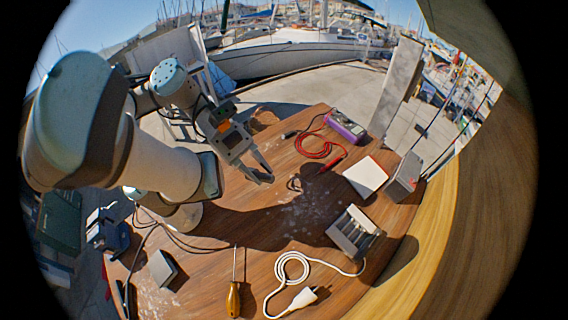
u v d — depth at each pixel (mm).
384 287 198
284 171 451
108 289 536
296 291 257
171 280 249
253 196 405
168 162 145
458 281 52
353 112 2113
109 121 52
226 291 255
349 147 500
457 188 185
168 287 239
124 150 76
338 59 4431
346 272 272
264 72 4194
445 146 1667
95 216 221
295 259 303
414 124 1989
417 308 81
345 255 298
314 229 345
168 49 1391
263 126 1579
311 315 217
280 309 231
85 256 644
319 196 398
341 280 262
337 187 411
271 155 489
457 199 167
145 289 216
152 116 2416
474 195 114
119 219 1128
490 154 92
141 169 103
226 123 263
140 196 200
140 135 101
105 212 275
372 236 293
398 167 380
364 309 180
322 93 2461
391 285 184
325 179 429
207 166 230
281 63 3995
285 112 2114
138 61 1183
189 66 1557
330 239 326
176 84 178
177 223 304
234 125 296
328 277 271
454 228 131
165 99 197
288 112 2112
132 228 325
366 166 439
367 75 3213
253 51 3439
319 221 356
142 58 1198
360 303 210
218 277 275
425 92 2472
